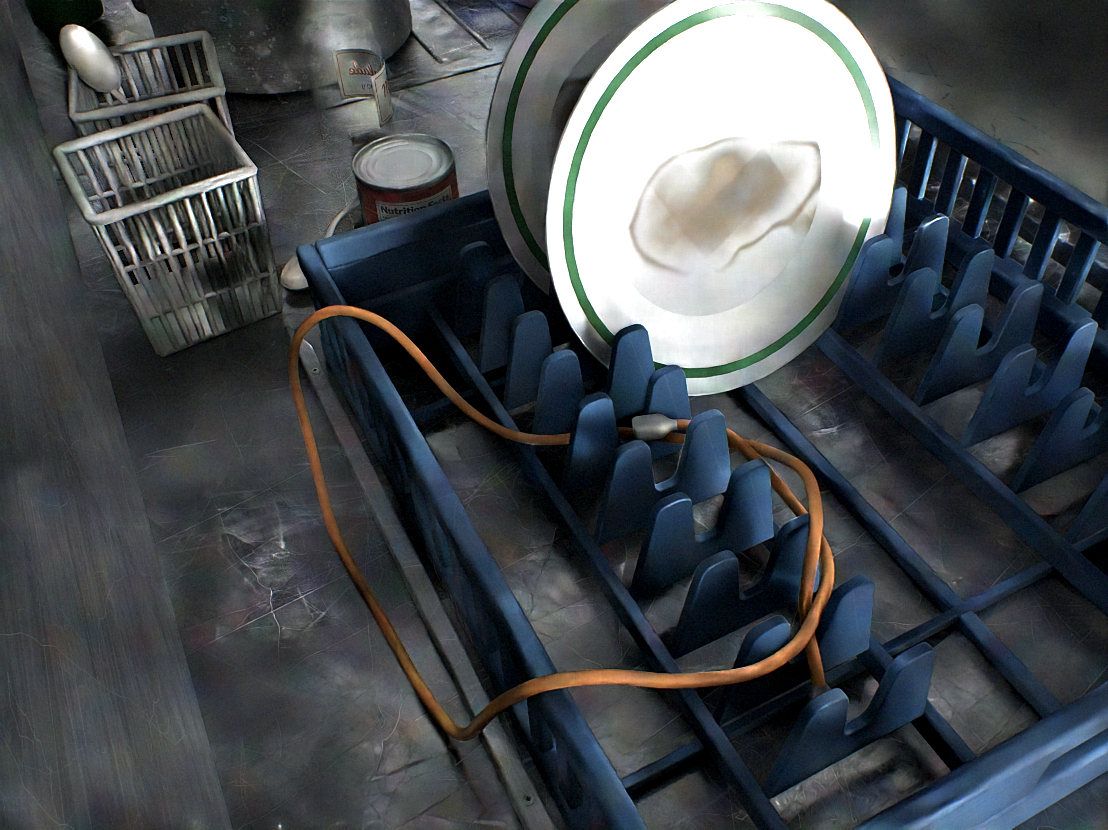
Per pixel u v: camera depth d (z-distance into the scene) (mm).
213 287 733
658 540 518
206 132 767
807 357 722
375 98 922
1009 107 2628
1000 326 630
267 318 778
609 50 652
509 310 656
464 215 706
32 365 436
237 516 637
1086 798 489
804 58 610
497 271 749
